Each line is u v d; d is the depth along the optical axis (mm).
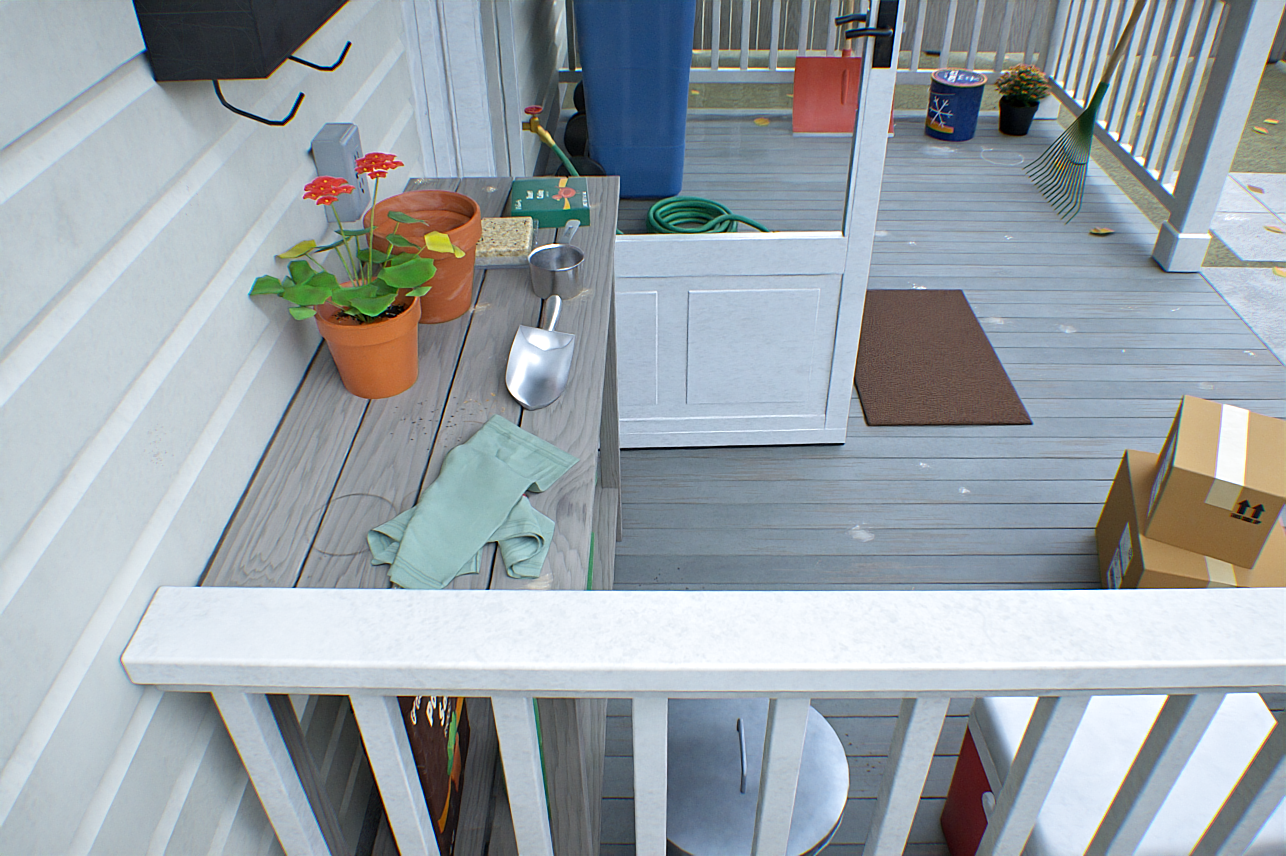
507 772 936
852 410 2599
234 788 1039
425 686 813
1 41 646
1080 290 3119
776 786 946
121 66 818
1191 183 3060
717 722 1404
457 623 832
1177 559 1806
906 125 4325
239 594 859
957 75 4116
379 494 1043
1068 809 1269
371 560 950
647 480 2373
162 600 853
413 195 1332
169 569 892
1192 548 1816
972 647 807
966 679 801
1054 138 4207
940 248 3356
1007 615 834
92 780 759
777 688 809
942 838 1619
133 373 828
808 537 2210
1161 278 3186
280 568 954
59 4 711
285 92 1173
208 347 973
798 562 2147
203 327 962
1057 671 794
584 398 1183
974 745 1458
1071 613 835
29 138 694
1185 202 3099
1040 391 2665
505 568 954
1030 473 2385
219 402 1017
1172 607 838
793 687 808
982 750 1422
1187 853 1225
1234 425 1841
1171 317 2983
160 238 874
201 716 951
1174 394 2651
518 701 868
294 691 860
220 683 815
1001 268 3239
